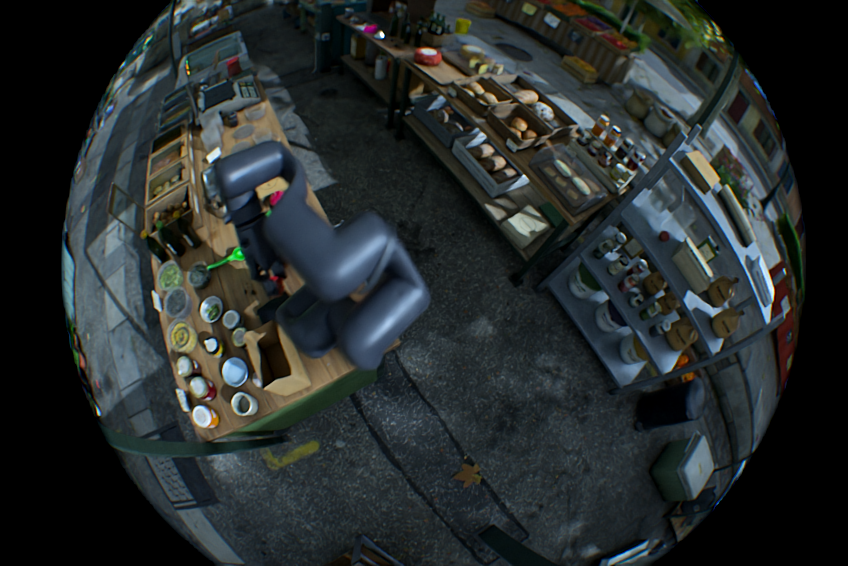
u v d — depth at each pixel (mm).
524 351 1934
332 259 396
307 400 1027
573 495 1491
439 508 1391
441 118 2388
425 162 2562
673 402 1479
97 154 2029
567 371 1910
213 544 840
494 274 2164
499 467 1558
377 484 1415
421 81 2524
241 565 820
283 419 1113
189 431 1277
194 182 1076
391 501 1376
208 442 678
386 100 2516
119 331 1384
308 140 2491
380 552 1168
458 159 2265
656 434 1742
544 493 1492
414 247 2157
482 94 1712
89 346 1158
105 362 1204
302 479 1342
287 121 2582
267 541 1051
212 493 1114
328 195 2244
